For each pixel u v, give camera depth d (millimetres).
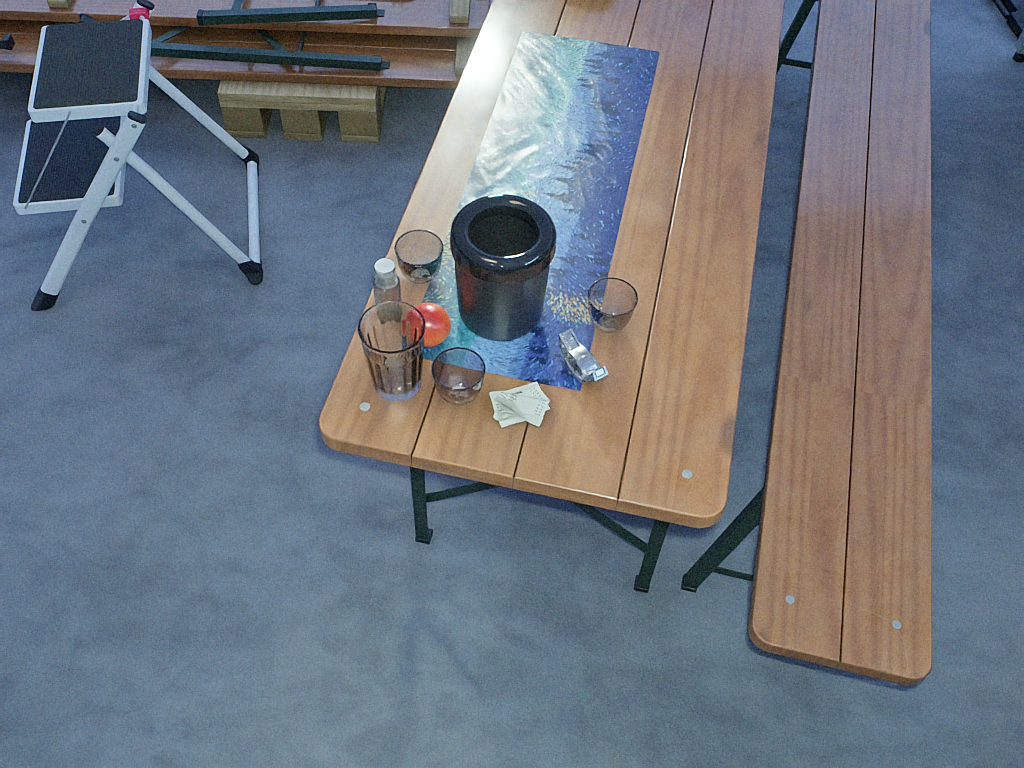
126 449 2088
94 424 2122
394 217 2512
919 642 1401
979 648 1896
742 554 1995
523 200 1230
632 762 1751
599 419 1239
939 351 2319
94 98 2006
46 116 1996
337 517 2012
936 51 2999
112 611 1880
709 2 1772
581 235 1423
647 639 1884
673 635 1890
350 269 2405
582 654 1862
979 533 2041
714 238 1430
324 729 1765
